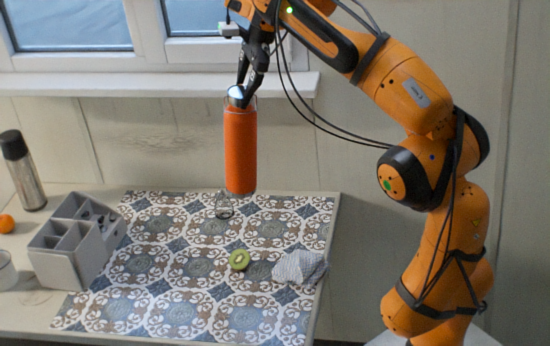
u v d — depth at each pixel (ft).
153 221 7.278
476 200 4.227
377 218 7.476
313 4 4.530
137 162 7.634
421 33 6.215
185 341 6.005
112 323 6.237
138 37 6.726
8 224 7.314
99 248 6.732
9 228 7.332
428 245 4.492
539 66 6.191
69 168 7.860
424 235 4.532
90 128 7.485
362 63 4.208
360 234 7.642
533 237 7.249
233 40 6.528
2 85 7.031
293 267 6.381
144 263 6.799
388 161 4.183
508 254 7.433
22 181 7.382
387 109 4.244
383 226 7.522
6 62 7.168
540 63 6.174
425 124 4.129
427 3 6.051
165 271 6.683
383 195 7.290
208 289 6.441
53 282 6.602
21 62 7.134
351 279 8.044
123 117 7.324
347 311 8.349
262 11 4.460
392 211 7.387
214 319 6.151
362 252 7.783
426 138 4.233
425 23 6.156
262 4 4.424
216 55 6.600
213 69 6.777
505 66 6.241
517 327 8.002
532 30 6.019
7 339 8.219
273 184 7.469
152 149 7.495
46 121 7.539
